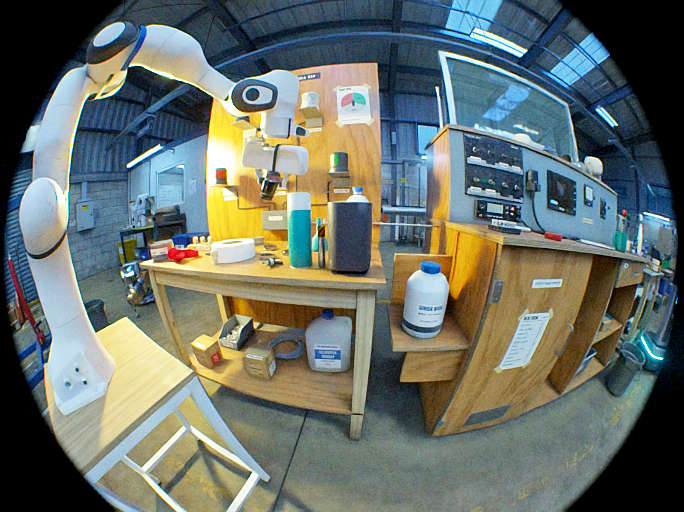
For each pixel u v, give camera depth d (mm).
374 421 773
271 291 522
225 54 2853
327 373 816
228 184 938
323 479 475
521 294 394
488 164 620
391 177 5200
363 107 761
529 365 442
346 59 3820
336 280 452
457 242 624
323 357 800
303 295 511
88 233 2096
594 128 2116
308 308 1051
